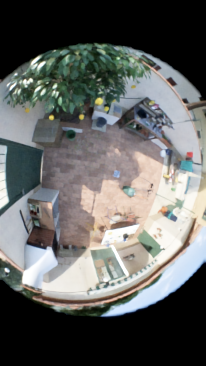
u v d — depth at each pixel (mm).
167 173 3404
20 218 935
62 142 1998
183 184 3720
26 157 1141
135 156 2623
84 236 2919
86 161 2283
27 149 1094
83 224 2748
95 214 2756
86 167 2321
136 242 3658
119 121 2204
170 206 3878
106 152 2355
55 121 1172
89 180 2428
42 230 1432
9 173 711
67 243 2838
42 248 971
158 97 688
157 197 3539
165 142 2272
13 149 705
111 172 2538
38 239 1130
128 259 2476
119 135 2321
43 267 666
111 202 2792
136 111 1405
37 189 1827
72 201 2451
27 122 790
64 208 2438
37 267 568
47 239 1240
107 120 1951
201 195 2735
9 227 561
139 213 3383
